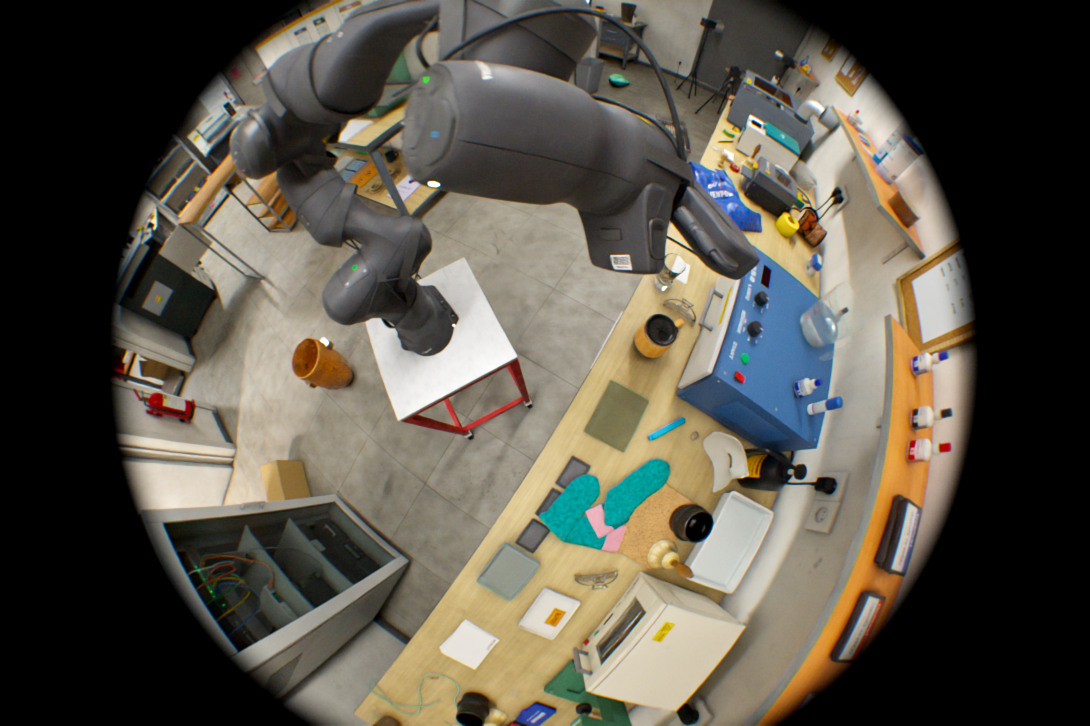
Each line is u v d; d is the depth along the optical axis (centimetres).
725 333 57.5
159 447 76.0
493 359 80.2
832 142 86.6
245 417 154.9
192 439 105.6
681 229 21.7
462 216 200.0
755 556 56.2
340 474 147.5
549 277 183.7
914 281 33.9
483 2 9.6
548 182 14.4
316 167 32.8
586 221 22.6
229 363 167.9
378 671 78.1
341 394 162.1
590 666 40.0
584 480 65.1
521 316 176.1
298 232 206.0
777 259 85.8
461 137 10.6
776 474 50.9
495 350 80.9
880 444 24.0
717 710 26.3
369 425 157.0
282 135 22.2
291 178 31.0
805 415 48.8
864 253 58.2
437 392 77.6
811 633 16.9
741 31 176.4
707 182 91.3
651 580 53.5
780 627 32.4
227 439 143.9
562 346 170.7
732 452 59.2
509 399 162.2
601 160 14.4
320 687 49.4
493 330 82.6
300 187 32.4
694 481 65.4
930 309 28.1
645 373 73.5
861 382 48.7
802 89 139.8
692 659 34.9
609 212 19.5
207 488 115.1
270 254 200.6
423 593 128.0
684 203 20.8
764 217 92.2
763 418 52.5
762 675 26.2
